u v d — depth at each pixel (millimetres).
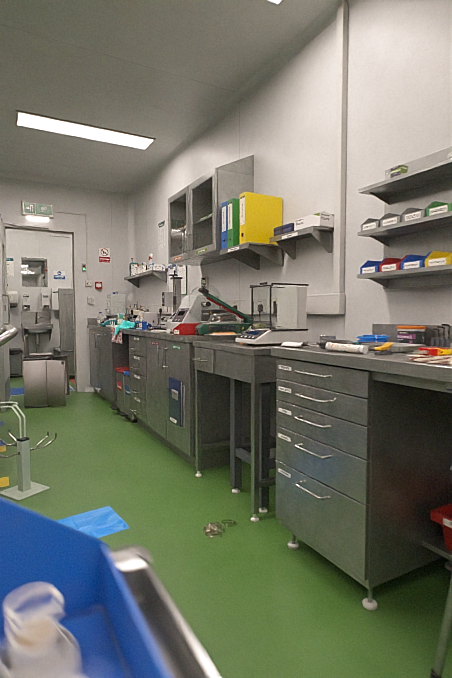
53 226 5309
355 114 2247
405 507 1485
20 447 2410
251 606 1479
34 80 3055
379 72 2102
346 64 2279
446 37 1792
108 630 207
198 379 2631
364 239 2218
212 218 3030
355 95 2243
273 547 1853
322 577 1642
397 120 2018
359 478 1411
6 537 200
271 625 1389
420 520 1528
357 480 1419
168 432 3047
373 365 1319
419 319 1945
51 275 7314
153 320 4598
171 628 197
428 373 1152
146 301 5405
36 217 5211
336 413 1498
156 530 2000
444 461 1579
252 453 2077
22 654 169
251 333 2288
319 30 2464
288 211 2776
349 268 2317
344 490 1474
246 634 1350
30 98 3309
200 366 2537
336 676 1193
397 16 2001
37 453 3110
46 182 5245
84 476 2667
